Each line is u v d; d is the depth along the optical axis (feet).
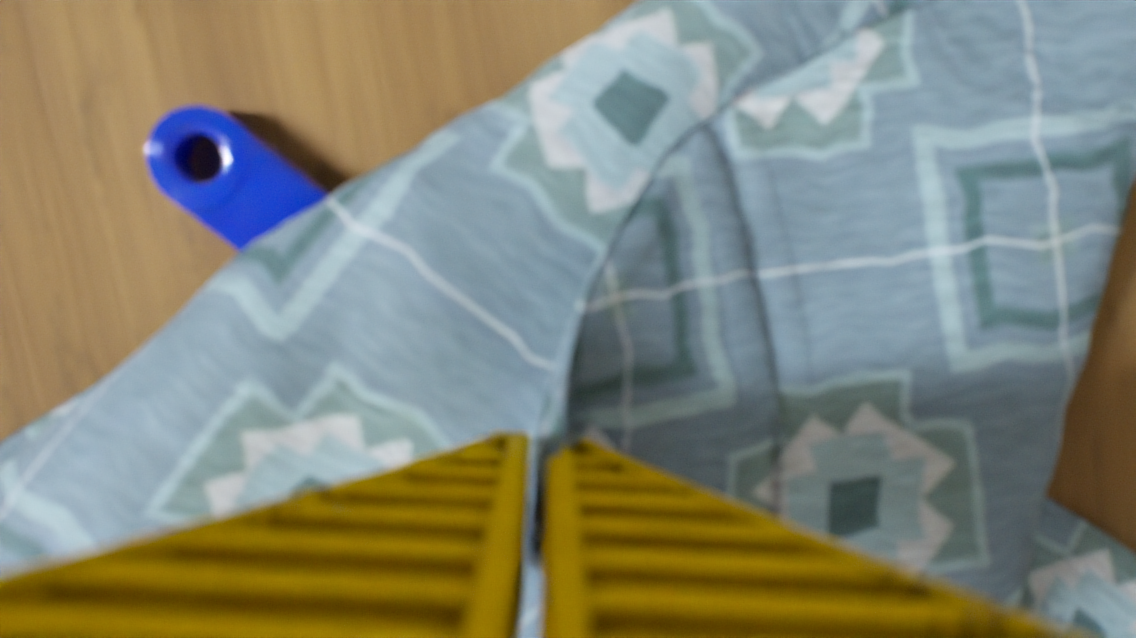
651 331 0.383
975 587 0.425
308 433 0.387
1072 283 0.426
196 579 0.195
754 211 0.413
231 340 0.379
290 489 0.392
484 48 0.445
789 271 0.418
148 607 0.193
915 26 0.423
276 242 0.389
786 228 0.418
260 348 0.378
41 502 0.378
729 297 0.406
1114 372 0.475
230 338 0.379
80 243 0.449
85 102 0.441
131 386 0.383
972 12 0.425
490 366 0.397
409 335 0.385
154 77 0.441
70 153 0.444
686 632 0.193
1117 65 0.423
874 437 0.424
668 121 0.406
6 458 0.442
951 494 0.423
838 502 0.421
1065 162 0.423
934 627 0.192
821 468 0.421
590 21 0.445
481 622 0.177
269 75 0.443
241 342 0.378
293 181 0.423
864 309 0.425
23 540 0.376
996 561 0.426
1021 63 0.425
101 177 0.446
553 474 0.300
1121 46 0.423
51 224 0.448
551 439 0.329
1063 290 0.426
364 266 0.380
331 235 0.382
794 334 0.418
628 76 0.403
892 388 0.425
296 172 0.425
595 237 0.401
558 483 0.288
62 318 0.453
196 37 0.440
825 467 0.421
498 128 0.394
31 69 0.439
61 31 0.437
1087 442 0.479
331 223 0.384
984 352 0.426
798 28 0.416
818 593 0.219
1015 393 0.426
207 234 0.451
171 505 0.380
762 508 0.415
